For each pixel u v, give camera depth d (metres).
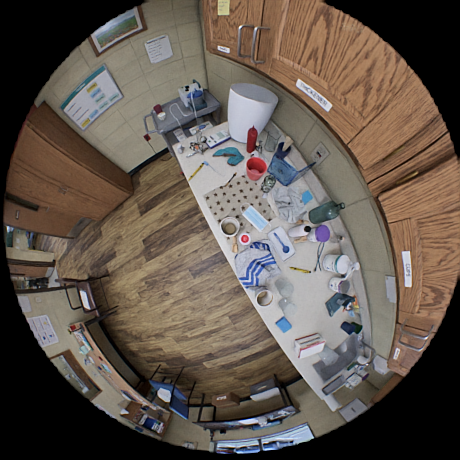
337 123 0.154
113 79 0.432
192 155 0.752
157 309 1.369
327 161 0.519
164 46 0.420
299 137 0.599
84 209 1.092
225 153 0.731
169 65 0.651
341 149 0.410
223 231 0.625
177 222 1.593
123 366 0.873
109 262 1.454
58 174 0.487
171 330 1.314
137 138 1.250
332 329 0.553
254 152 0.703
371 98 0.072
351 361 0.446
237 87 0.518
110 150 1.100
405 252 0.103
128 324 1.275
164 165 1.745
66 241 1.453
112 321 1.249
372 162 0.131
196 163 0.741
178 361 1.193
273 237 0.665
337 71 0.085
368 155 0.132
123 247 1.510
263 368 1.196
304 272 0.629
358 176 0.393
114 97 0.602
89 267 1.406
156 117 0.928
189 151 0.758
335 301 0.583
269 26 0.074
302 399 0.576
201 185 0.714
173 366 1.158
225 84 0.833
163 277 1.460
